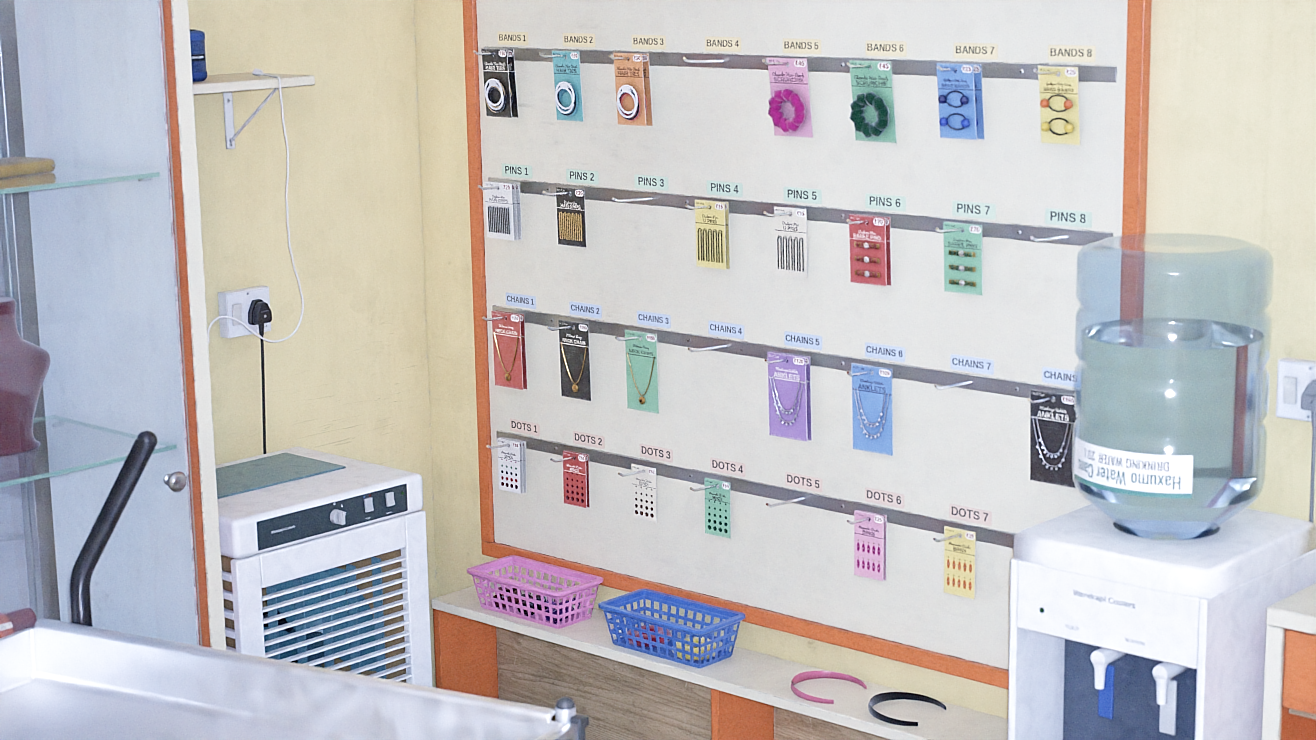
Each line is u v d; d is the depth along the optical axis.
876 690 3.807
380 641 3.987
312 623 3.961
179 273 3.524
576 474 4.195
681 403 4.036
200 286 3.527
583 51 4.058
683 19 3.884
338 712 2.959
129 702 3.124
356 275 4.356
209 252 4.085
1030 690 3.169
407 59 4.386
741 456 3.956
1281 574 3.058
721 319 3.936
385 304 4.422
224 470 4.044
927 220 3.591
